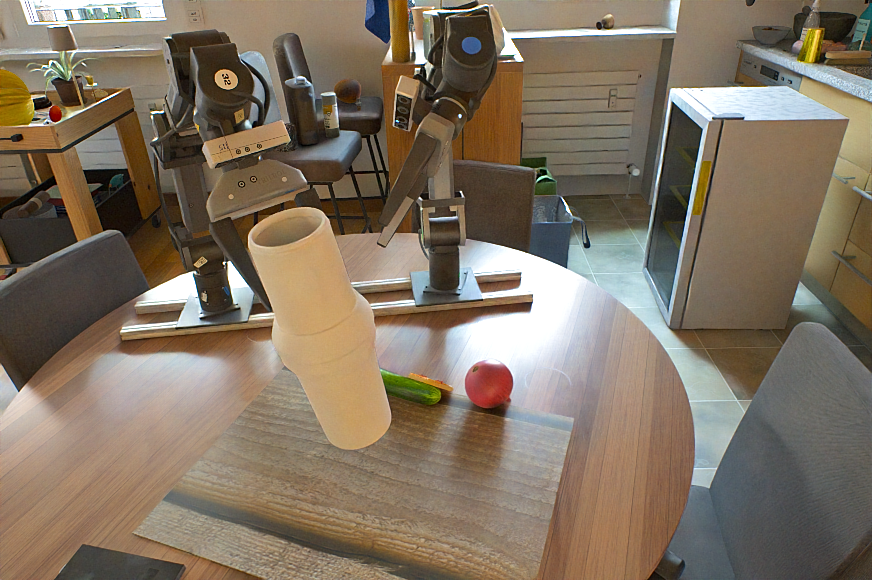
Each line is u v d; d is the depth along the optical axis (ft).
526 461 2.915
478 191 5.715
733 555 3.474
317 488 2.815
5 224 9.280
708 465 6.098
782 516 3.064
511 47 7.176
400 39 6.436
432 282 4.152
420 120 2.600
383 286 4.325
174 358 3.744
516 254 4.786
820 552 2.758
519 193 5.584
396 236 5.142
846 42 9.736
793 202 7.110
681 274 7.679
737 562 3.415
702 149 6.900
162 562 2.473
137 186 10.666
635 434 3.057
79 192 8.995
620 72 10.836
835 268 7.907
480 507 2.692
